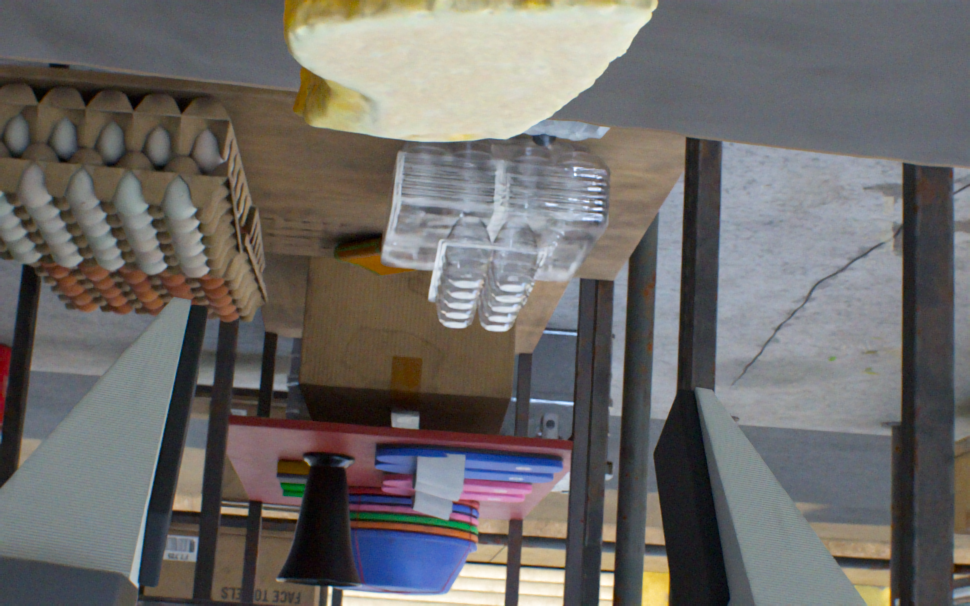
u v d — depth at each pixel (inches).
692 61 12.62
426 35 9.29
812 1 11.42
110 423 6.10
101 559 5.45
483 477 107.92
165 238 73.00
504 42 9.33
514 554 137.35
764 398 187.81
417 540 122.44
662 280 139.61
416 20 9.10
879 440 211.27
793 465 236.03
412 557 122.45
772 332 155.74
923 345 37.49
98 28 12.68
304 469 111.28
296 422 98.29
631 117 13.90
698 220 65.47
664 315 151.76
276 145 74.31
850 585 6.29
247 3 12.06
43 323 172.17
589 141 71.26
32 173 67.32
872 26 11.76
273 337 139.64
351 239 88.88
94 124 68.56
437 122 10.69
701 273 65.00
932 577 36.32
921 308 37.69
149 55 13.17
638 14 8.84
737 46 12.28
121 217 69.90
